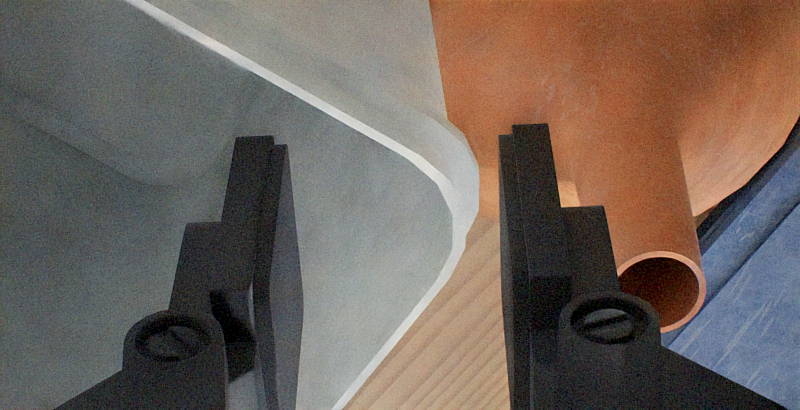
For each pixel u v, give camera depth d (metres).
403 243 0.301
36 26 0.452
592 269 0.205
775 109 0.436
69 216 0.446
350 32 0.290
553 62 0.397
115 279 0.437
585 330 0.187
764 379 0.510
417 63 0.299
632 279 0.369
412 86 0.288
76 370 0.402
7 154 0.449
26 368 0.392
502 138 0.221
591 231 0.212
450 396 0.530
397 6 0.315
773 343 0.502
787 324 0.498
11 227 0.428
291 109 0.421
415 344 0.518
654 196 0.357
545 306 0.193
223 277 0.193
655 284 0.367
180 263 0.211
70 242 0.438
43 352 0.400
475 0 0.412
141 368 0.183
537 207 0.203
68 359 0.404
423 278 0.284
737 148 0.428
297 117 0.412
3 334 0.396
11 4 0.448
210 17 0.260
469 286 0.506
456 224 0.272
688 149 0.398
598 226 0.213
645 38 0.394
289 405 0.212
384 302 0.296
